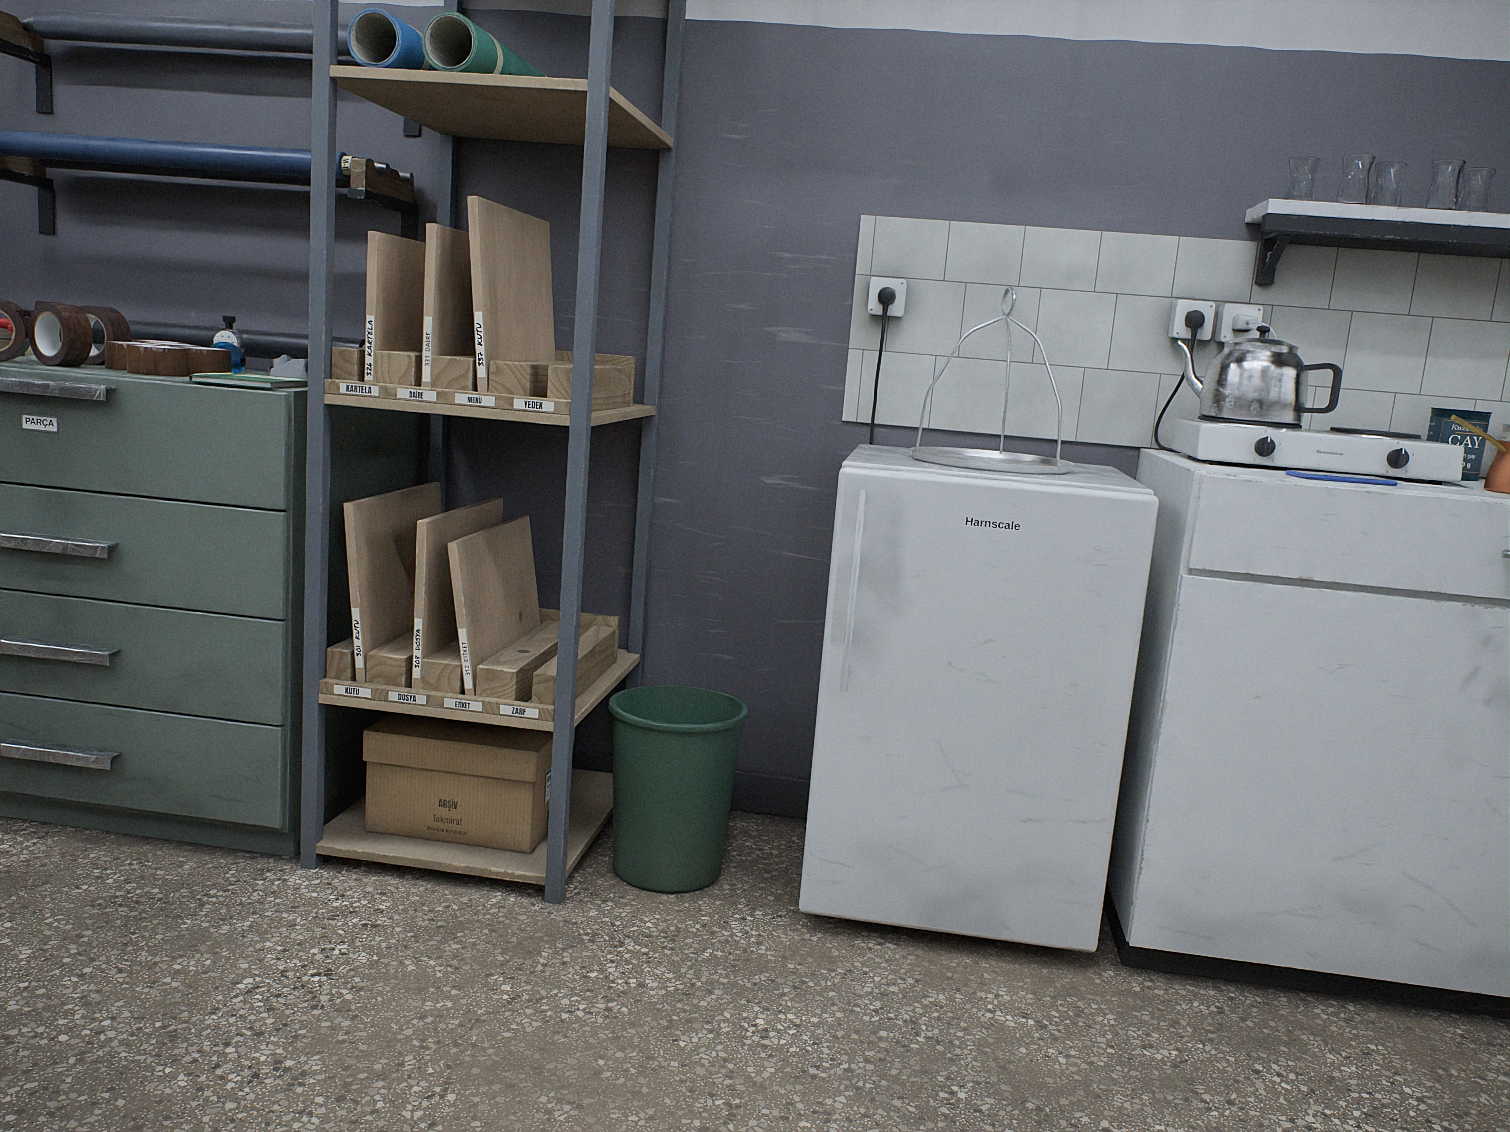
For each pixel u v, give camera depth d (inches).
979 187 98.12
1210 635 79.63
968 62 96.69
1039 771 82.42
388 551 92.41
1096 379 99.02
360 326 107.05
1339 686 79.04
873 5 96.96
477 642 88.87
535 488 107.30
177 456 86.37
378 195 97.09
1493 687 77.75
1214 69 94.35
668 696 97.69
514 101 84.49
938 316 99.90
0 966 74.48
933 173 98.42
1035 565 80.20
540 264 95.07
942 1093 69.40
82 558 88.70
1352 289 95.29
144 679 89.62
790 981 80.35
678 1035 73.04
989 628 81.29
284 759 90.01
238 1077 65.66
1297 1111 70.47
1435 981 81.33
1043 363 99.38
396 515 93.75
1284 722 79.90
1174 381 98.22
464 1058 69.01
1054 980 83.34
